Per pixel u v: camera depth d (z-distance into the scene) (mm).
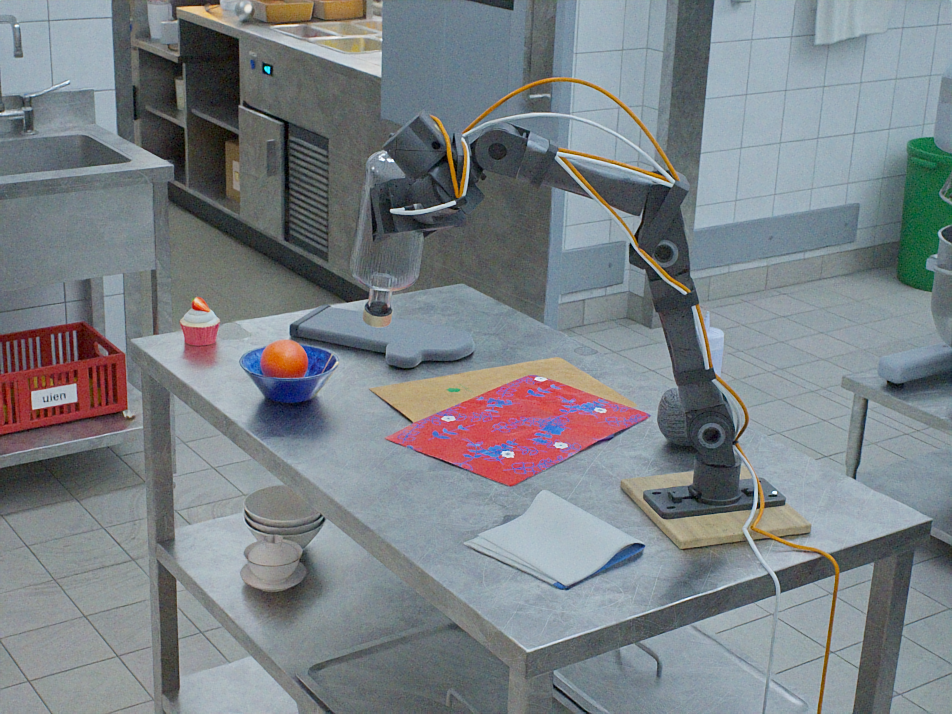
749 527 2103
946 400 3919
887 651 2242
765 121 5815
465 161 2006
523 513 2147
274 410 2457
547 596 1933
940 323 3850
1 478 4258
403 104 4857
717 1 5499
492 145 2012
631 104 5427
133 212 3915
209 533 2877
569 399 2531
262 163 6006
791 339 5571
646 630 1915
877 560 2139
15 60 4179
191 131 6613
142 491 4214
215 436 4578
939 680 3470
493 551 2028
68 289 4470
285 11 6138
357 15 6330
